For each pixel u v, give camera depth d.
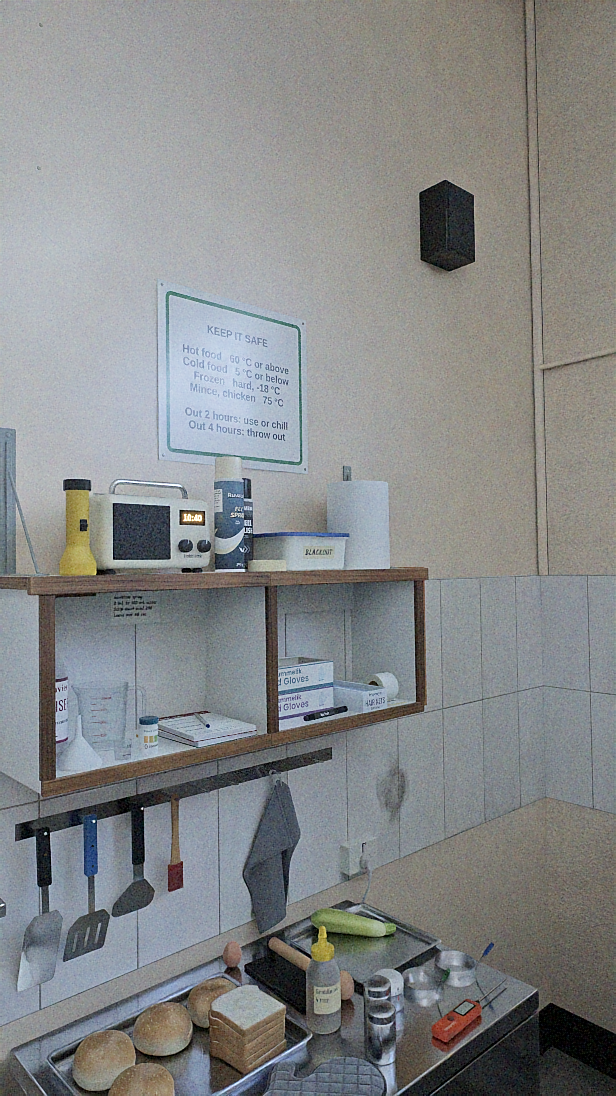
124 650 1.593
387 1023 1.323
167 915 1.642
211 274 1.786
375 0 2.222
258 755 1.827
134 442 1.632
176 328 1.710
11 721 1.332
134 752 1.409
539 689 2.702
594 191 2.598
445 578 2.355
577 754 2.620
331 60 2.087
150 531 1.443
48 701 1.230
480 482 2.506
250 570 1.600
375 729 2.111
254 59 1.898
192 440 1.730
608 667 2.538
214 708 1.703
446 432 2.389
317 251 2.026
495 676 2.518
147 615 1.618
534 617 2.695
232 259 1.830
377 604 1.984
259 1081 1.281
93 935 1.507
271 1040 1.339
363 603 2.024
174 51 1.735
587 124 2.620
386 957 1.676
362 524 1.819
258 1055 1.314
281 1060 1.324
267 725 1.550
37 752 1.240
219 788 1.746
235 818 1.774
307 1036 1.363
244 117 1.869
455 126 2.475
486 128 2.598
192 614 1.697
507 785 2.545
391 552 2.191
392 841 2.144
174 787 1.664
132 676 1.604
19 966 1.423
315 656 1.965
